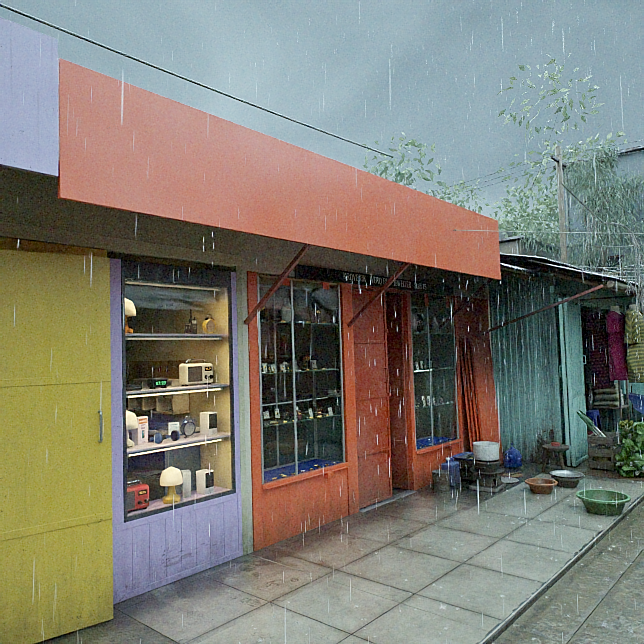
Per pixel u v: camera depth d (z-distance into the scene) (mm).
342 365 4971
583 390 7011
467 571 3583
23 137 2322
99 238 3315
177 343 4568
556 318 6877
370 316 5322
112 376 3330
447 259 4986
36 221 3054
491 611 3030
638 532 4264
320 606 3151
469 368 6578
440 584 3397
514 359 7048
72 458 2970
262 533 4124
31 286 2897
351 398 4999
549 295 6767
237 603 3220
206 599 3286
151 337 3607
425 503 5198
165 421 4660
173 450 4155
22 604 2785
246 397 4099
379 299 5461
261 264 4283
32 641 2803
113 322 3354
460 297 6677
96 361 3077
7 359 2808
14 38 2318
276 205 3411
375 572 3612
